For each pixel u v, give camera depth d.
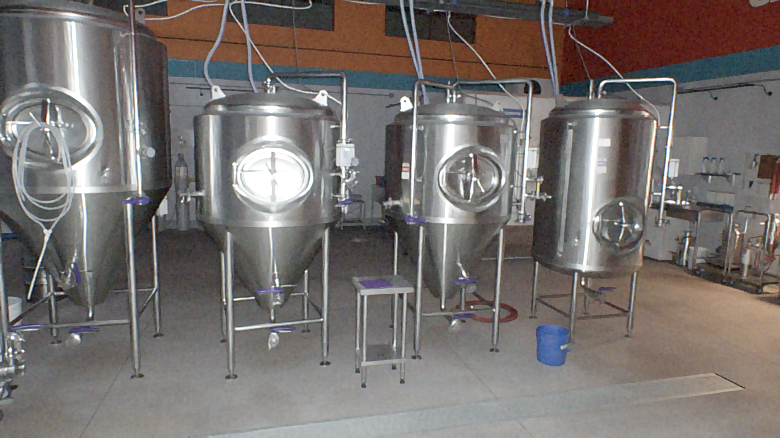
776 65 6.525
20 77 2.928
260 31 9.345
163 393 3.344
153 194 3.540
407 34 4.532
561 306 5.446
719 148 7.345
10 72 2.921
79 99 3.043
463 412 3.219
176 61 9.040
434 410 3.231
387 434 2.953
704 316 5.252
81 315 4.748
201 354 3.966
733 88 6.535
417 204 3.794
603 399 3.437
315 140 3.427
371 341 4.327
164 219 9.155
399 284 3.503
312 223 3.495
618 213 4.293
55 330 4.062
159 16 8.859
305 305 4.437
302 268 3.793
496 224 3.883
